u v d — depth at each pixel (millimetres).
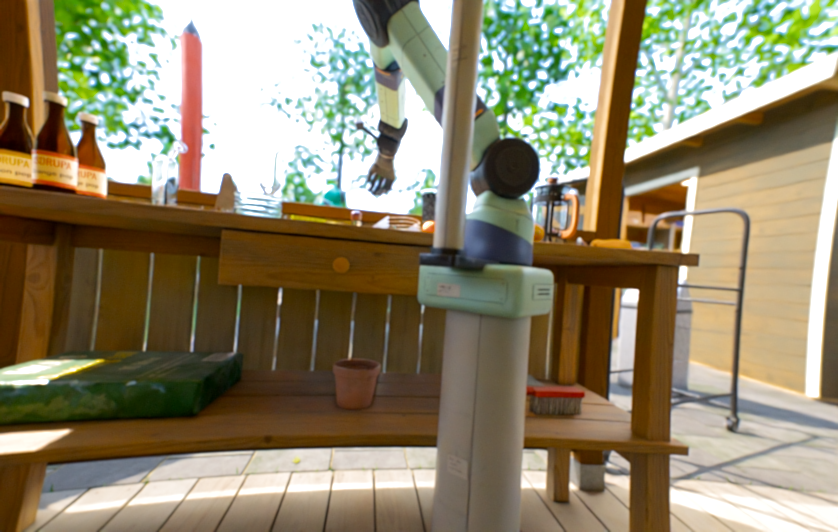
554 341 1467
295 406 1023
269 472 1483
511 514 738
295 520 1232
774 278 3655
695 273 4387
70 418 901
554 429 1000
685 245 4519
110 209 799
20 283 1247
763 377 3696
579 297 1428
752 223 3869
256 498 1330
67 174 945
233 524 1211
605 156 1516
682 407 2725
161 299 1328
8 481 1186
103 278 1305
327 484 1420
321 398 1091
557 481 1428
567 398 1113
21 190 781
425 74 750
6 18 1235
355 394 1011
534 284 691
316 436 865
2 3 1234
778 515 1574
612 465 1770
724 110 3882
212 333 1352
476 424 720
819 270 3358
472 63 635
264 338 1377
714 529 1418
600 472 1534
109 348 1312
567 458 1432
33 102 1247
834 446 2389
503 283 662
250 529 1191
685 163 4657
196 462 1544
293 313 1389
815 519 1594
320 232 856
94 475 1470
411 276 894
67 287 1227
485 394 717
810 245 3438
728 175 4144
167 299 1331
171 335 1335
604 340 1532
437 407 1081
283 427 894
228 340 1360
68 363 1031
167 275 1329
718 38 7677
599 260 998
